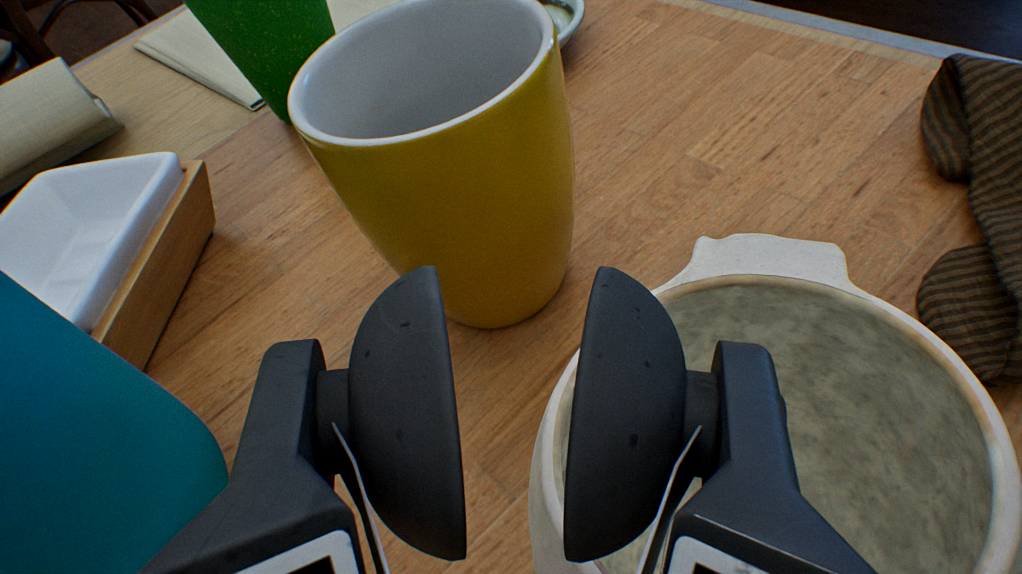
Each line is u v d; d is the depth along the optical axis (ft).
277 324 0.991
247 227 1.166
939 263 0.783
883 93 1.015
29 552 0.533
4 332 0.519
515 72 0.809
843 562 0.178
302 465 0.213
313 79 0.734
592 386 0.241
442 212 0.662
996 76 0.841
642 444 0.246
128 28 9.007
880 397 0.507
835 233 0.864
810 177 0.937
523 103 0.620
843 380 0.528
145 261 0.962
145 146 1.468
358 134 0.816
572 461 0.239
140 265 0.958
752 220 0.910
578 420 0.239
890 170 0.912
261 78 1.236
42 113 1.363
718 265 0.495
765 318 0.520
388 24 0.785
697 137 1.048
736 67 1.142
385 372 0.251
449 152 0.609
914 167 0.906
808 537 0.186
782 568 0.183
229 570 0.184
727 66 1.150
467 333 0.896
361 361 0.265
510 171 0.654
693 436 0.265
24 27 4.761
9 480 0.510
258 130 1.375
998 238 0.746
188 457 0.683
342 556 0.200
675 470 0.247
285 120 1.335
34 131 1.362
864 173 0.919
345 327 0.955
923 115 0.941
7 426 0.507
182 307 1.066
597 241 0.952
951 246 0.811
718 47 1.193
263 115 1.412
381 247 0.747
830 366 0.527
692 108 1.097
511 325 0.888
